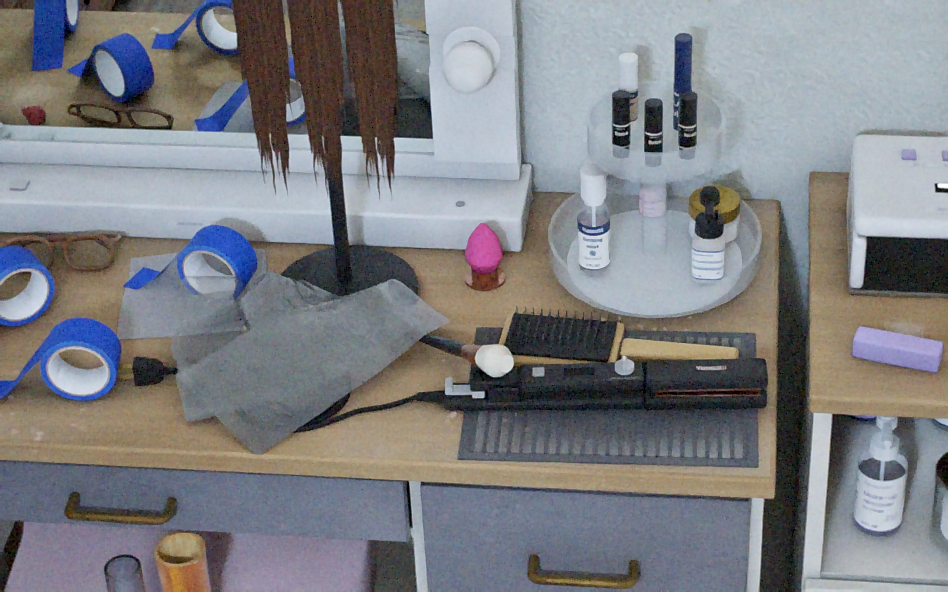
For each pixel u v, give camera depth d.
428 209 2.348
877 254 2.250
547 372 2.120
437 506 2.123
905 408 2.070
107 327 2.161
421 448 2.094
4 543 2.676
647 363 2.124
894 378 2.093
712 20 2.296
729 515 2.086
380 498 2.126
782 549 2.737
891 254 2.249
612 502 2.094
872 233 2.157
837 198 2.347
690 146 2.199
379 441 2.105
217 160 2.417
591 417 2.120
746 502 2.075
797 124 2.361
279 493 2.137
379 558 2.828
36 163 2.449
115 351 2.155
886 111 2.338
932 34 2.276
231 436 2.119
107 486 2.158
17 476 2.164
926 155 2.242
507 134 2.338
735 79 2.336
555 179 2.440
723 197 2.318
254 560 2.410
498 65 2.288
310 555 2.413
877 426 2.436
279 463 2.097
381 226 2.353
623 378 2.106
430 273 2.328
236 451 2.100
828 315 2.178
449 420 2.127
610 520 2.108
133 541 2.442
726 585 2.142
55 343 2.131
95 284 2.333
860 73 2.314
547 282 2.308
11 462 2.154
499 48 2.275
